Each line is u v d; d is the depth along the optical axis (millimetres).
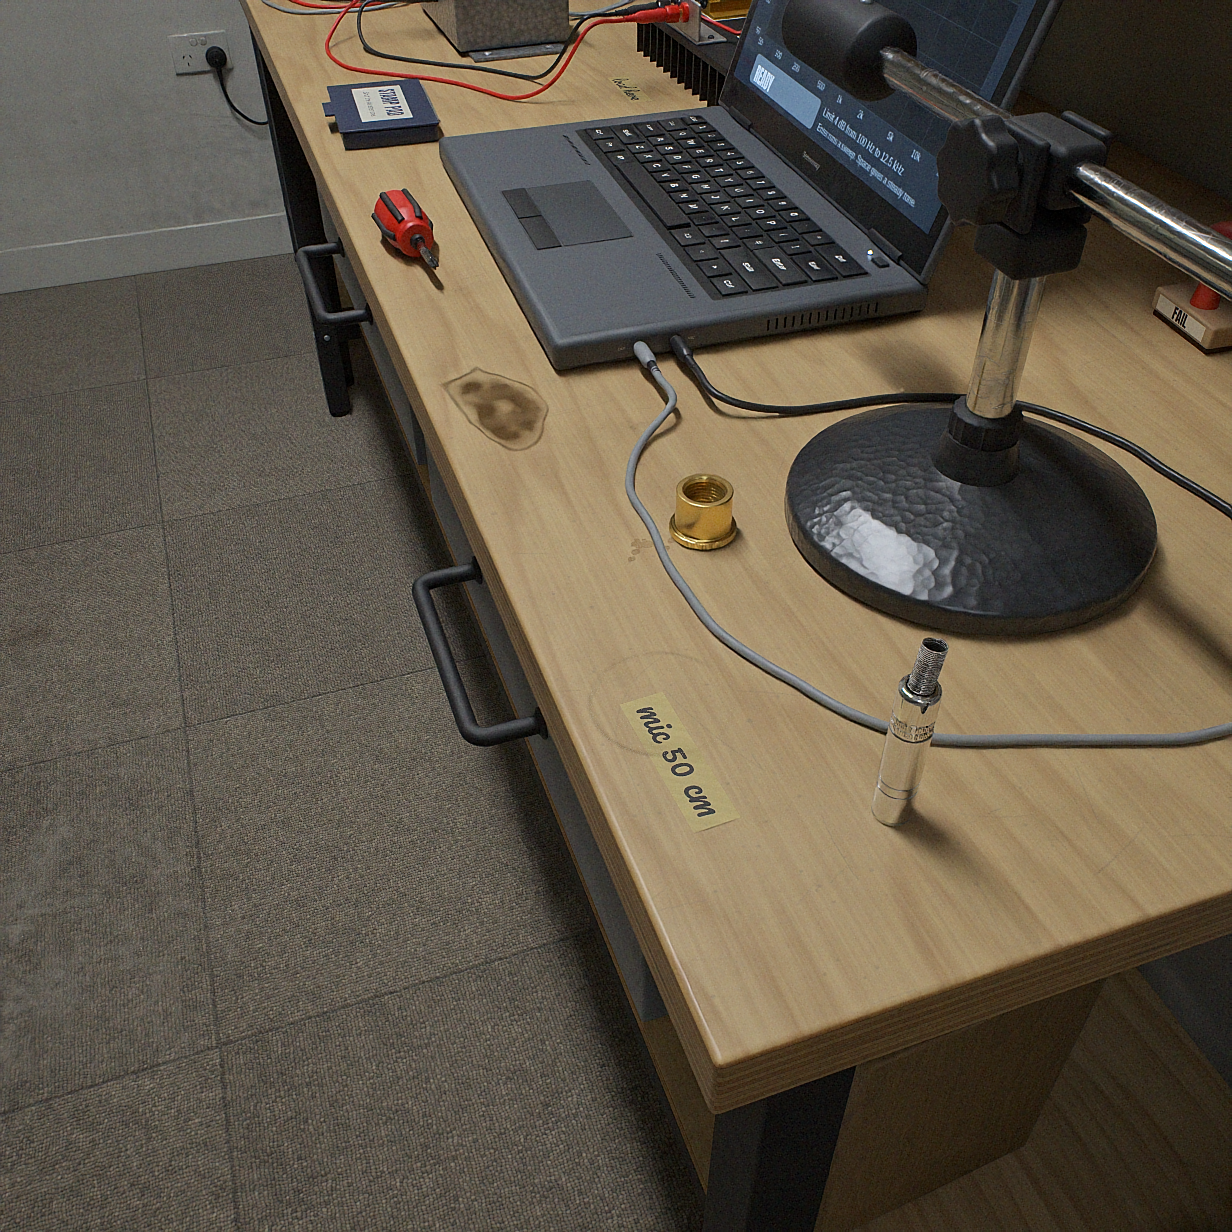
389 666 1728
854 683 484
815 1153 513
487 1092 1244
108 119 2488
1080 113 993
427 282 760
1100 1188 975
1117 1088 1038
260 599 1843
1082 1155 995
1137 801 437
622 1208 1156
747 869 415
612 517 570
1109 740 455
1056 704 475
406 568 1899
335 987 1337
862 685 483
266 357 2412
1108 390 655
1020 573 501
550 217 783
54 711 1663
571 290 704
